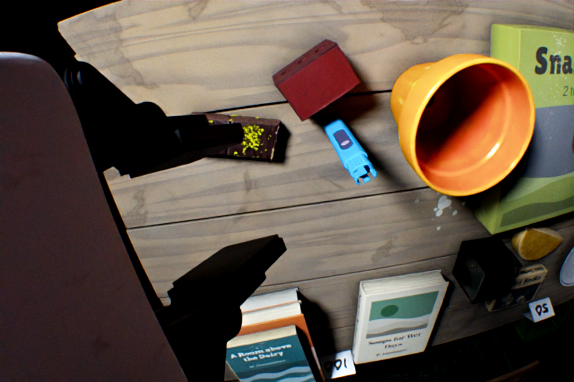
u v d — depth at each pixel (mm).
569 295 710
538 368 2793
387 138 423
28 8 809
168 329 74
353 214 479
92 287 52
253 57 354
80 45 318
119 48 328
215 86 365
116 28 316
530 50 313
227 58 351
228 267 109
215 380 85
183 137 94
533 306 675
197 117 115
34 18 62
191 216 452
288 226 478
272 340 477
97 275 54
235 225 467
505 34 328
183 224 457
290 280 535
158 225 456
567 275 638
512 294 596
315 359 550
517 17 348
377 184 458
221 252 135
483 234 535
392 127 415
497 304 605
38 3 812
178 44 336
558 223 552
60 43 71
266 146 388
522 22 352
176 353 73
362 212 479
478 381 2569
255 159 418
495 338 1792
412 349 635
